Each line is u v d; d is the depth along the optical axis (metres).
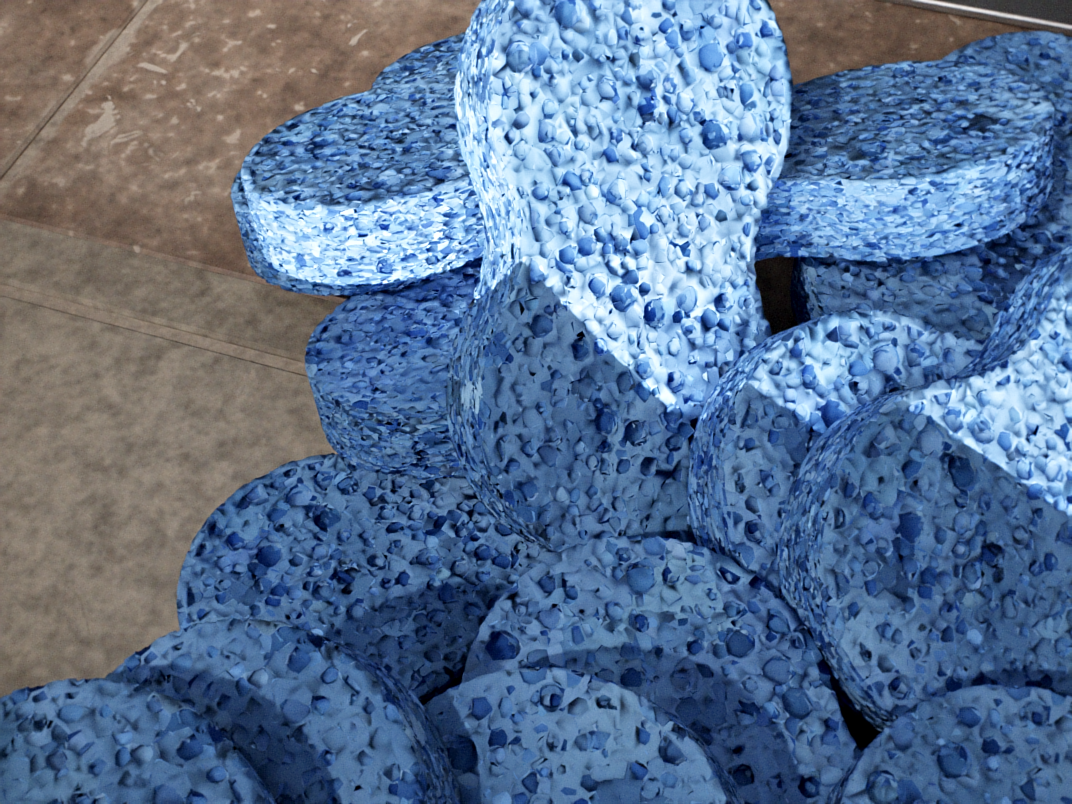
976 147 0.402
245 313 0.492
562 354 0.368
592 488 0.375
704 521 0.372
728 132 0.383
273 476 0.423
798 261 0.440
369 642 0.389
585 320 0.370
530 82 0.358
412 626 0.392
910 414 0.351
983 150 0.399
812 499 0.349
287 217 0.397
